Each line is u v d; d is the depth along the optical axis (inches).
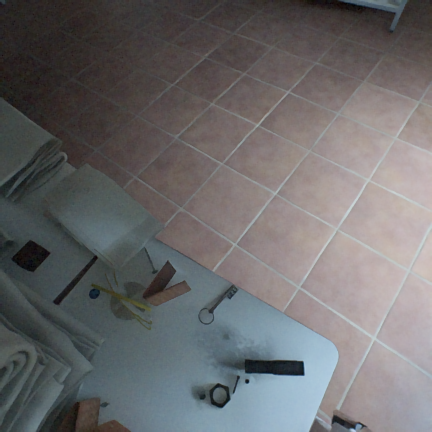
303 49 95.43
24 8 123.57
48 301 30.50
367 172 71.00
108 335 29.83
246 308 30.02
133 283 31.85
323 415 48.99
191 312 30.27
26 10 122.62
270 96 86.13
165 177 75.12
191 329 29.48
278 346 28.10
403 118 78.19
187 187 73.11
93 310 31.17
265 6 109.59
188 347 28.70
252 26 103.88
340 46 94.70
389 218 64.85
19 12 122.29
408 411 48.22
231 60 95.63
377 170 71.03
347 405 49.29
